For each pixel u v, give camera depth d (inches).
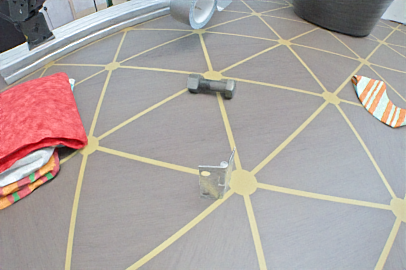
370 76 13.88
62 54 17.28
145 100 12.19
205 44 16.54
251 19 20.50
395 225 6.79
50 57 16.60
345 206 7.61
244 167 9.12
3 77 16.17
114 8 20.83
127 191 8.52
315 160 9.17
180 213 7.90
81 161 9.53
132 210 7.99
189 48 16.16
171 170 9.14
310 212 7.62
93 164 9.41
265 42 16.77
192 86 11.91
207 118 11.07
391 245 6.33
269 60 14.78
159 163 9.38
